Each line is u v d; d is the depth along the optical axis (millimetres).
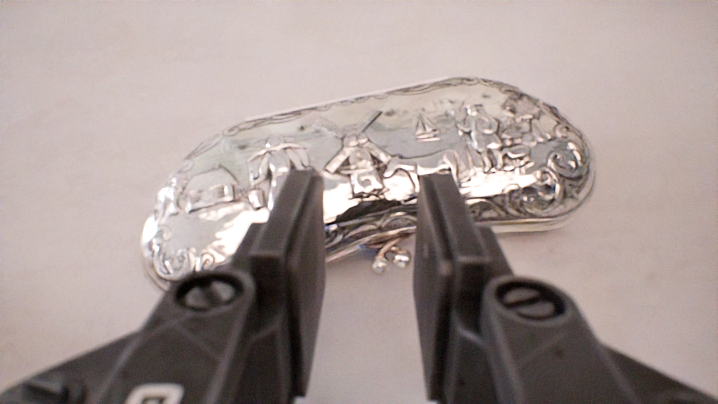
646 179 179
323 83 194
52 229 169
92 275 163
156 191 175
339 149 152
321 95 191
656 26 206
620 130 187
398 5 209
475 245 72
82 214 171
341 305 160
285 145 151
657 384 57
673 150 184
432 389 79
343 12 207
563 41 203
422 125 155
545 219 157
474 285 70
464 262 68
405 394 150
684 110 191
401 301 161
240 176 148
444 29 205
